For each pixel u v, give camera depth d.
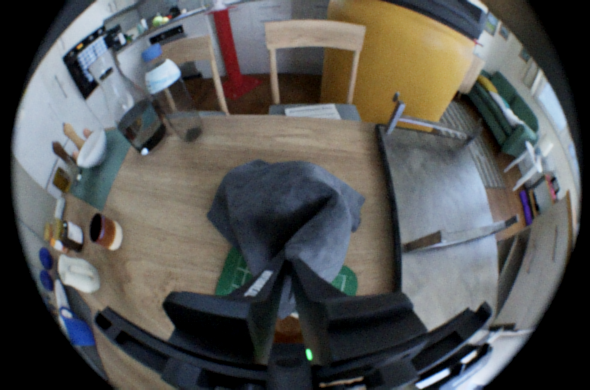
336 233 0.120
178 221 0.238
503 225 0.145
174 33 1.269
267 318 0.055
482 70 1.387
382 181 0.275
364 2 0.499
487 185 1.045
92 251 0.174
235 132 0.336
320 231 0.119
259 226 0.133
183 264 0.202
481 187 0.232
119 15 0.827
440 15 0.344
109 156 0.313
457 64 0.497
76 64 0.419
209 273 0.199
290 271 0.095
